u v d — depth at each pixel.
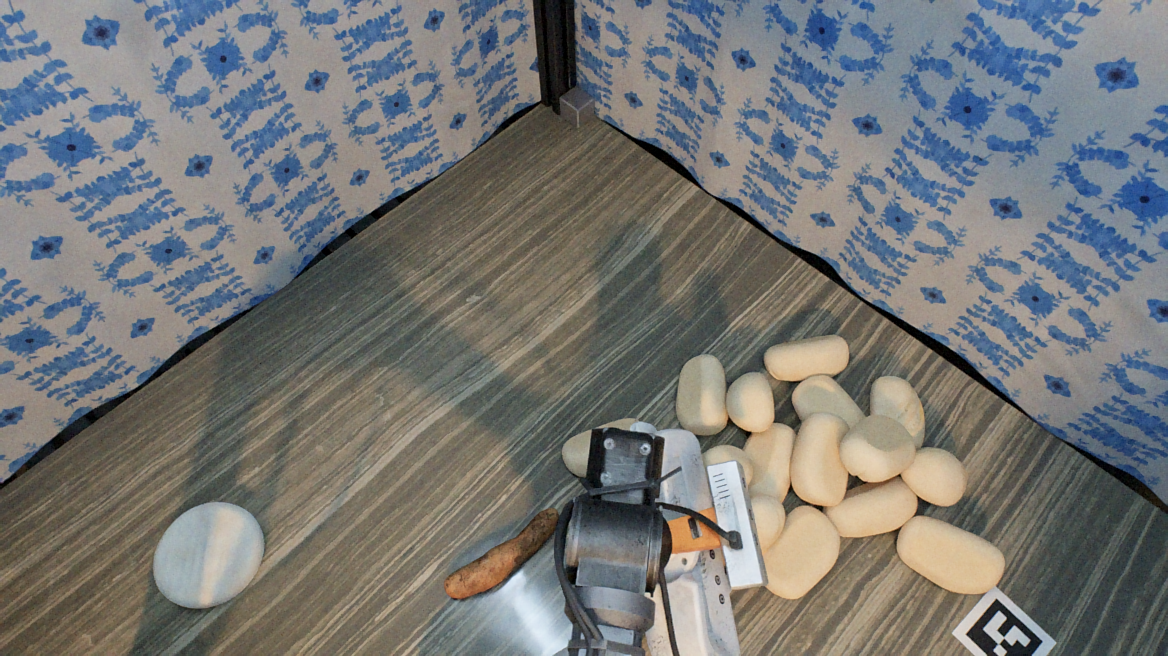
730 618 0.564
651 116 0.957
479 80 0.923
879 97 0.676
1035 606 0.691
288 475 0.770
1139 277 0.597
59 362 0.733
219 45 0.647
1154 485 0.740
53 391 0.758
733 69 0.777
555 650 0.679
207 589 0.681
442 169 0.978
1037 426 0.783
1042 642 0.675
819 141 0.757
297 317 0.869
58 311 0.692
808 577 0.665
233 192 0.747
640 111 0.960
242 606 0.704
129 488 0.765
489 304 0.874
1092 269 0.628
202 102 0.663
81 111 0.589
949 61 0.600
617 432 0.491
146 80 0.608
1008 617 0.687
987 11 0.549
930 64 0.618
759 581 0.476
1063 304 0.673
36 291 0.662
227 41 0.651
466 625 0.691
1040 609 0.690
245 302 0.866
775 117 0.786
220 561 0.696
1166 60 0.488
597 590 0.399
